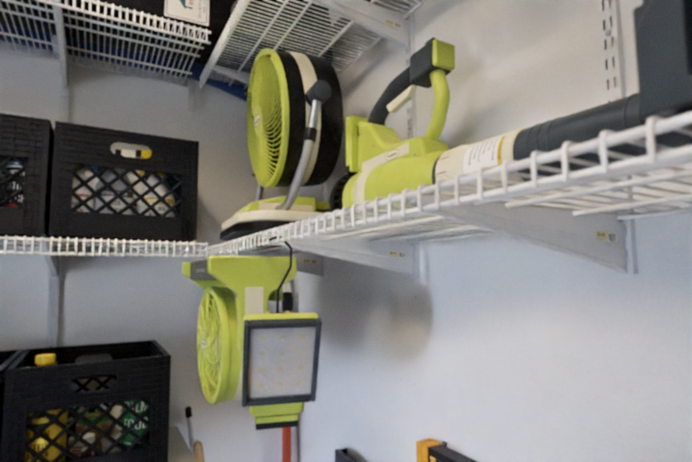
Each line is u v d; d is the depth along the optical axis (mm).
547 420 746
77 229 1048
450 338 957
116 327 1372
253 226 995
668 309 595
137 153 1157
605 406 663
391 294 1155
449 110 989
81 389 1267
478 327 889
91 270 1351
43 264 1293
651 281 615
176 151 1176
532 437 770
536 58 794
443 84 800
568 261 725
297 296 1679
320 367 1498
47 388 970
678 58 257
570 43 737
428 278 1029
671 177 368
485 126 894
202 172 1542
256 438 1557
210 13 1216
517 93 828
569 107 734
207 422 1480
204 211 1534
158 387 1077
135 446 1058
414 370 1060
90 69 1397
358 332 1291
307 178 1174
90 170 1072
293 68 1070
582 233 586
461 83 959
